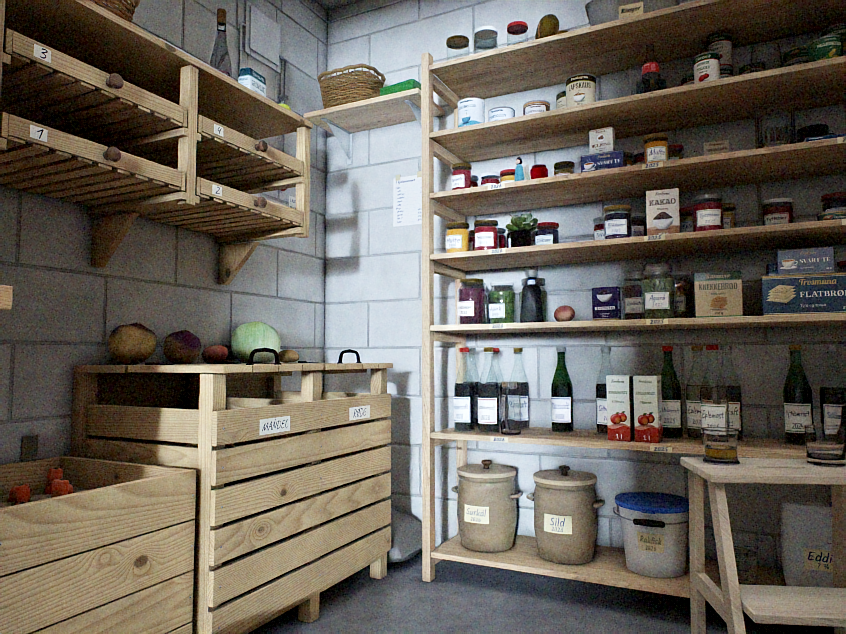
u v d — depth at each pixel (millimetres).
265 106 1897
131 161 1456
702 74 1848
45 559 1125
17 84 1386
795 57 1849
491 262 2235
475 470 2150
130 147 1695
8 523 1071
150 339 1746
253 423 1562
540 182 2001
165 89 1775
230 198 1739
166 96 1823
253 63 2400
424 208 2185
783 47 2006
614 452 2159
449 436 2086
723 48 1945
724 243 1874
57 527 1147
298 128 2070
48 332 1647
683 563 1857
